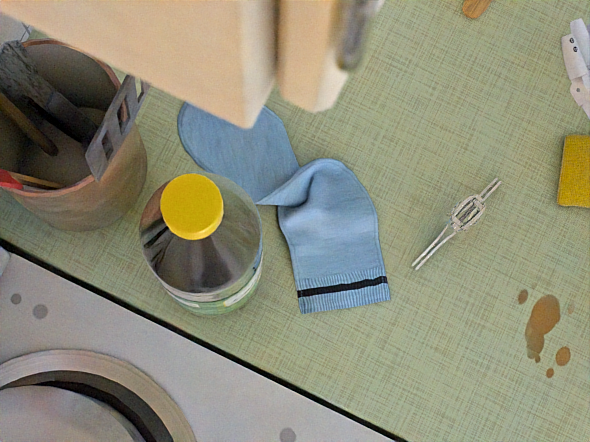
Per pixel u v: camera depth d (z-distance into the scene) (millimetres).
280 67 270
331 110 860
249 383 812
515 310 834
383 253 838
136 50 268
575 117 868
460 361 823
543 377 824
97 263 825
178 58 257
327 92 270
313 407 811
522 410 818
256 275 718
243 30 217
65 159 835
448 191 851
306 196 830
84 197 711
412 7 881
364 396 814
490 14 883
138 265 826
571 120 868
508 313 833
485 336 828
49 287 820
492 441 812
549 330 831
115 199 769
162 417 802
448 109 865
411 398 816
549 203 853
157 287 824
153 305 821
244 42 224
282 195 822
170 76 277
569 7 888
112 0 238
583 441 815
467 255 841
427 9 881
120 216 823
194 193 560
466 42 877
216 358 815
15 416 684
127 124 600
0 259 799
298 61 251
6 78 617
